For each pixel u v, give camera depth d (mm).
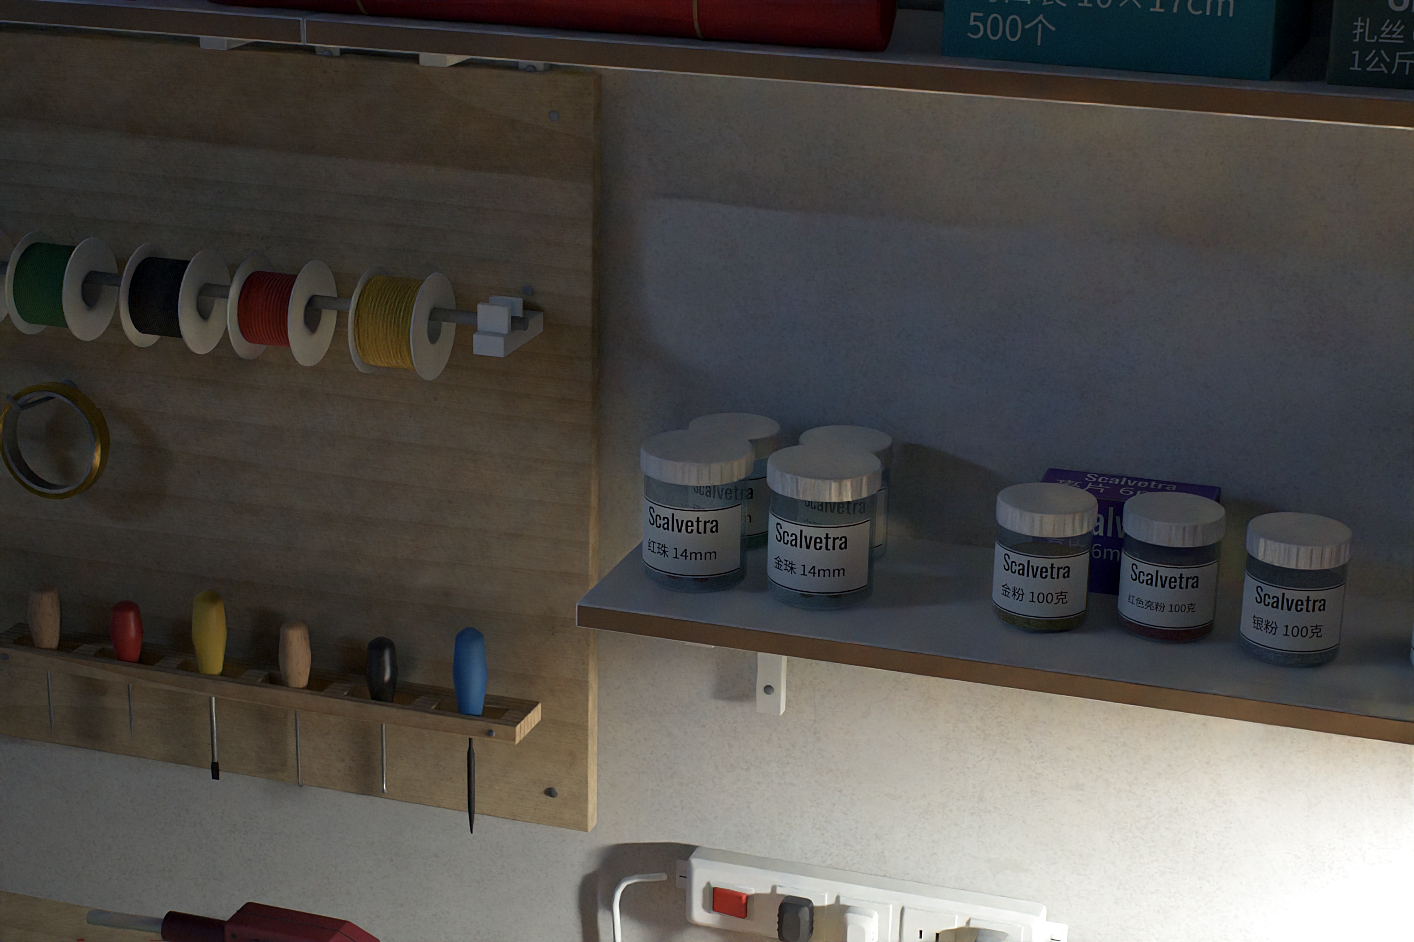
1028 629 1752
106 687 2162
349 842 2161
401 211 1951
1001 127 1815
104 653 2127
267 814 2178
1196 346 1817
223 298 1988
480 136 1913
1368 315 1774
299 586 2075
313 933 1938
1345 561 1684
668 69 1649
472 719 2002
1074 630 1752
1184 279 1806
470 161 1921
